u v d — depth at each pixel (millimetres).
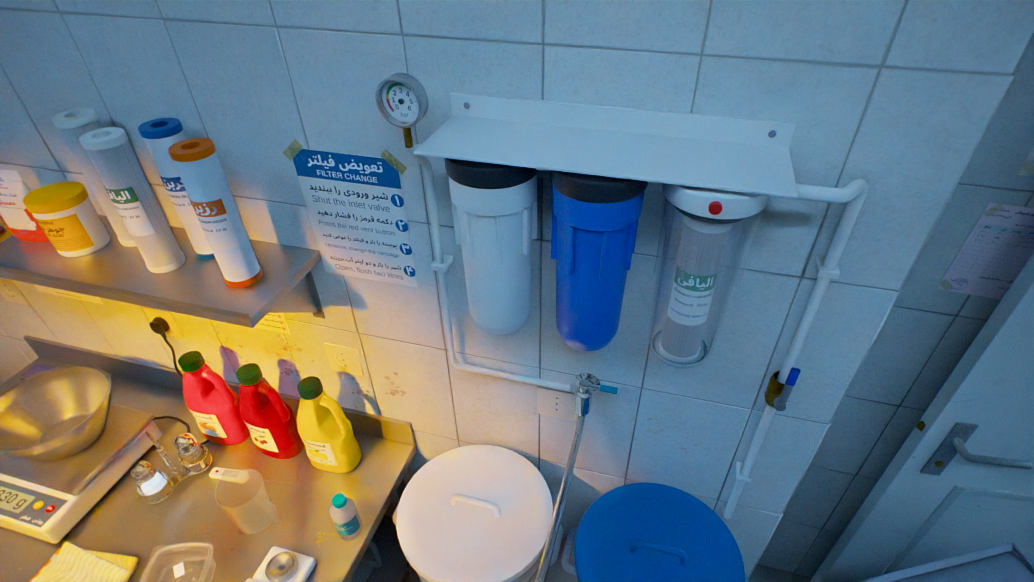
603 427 1177
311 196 999
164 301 954
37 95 1031
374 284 1098
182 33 869
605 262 761
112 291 978
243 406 1283
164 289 987
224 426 1364
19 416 1294
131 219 953
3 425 1260
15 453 1166
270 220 1067
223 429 1369
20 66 999
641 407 1108
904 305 1253
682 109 736
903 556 1509
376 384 1302
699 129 742
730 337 944
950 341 1277
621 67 725
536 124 794
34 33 946
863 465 1588
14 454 1169
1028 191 1046
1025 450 1204
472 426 1301
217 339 1366
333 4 776
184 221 1005
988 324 1060
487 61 767
